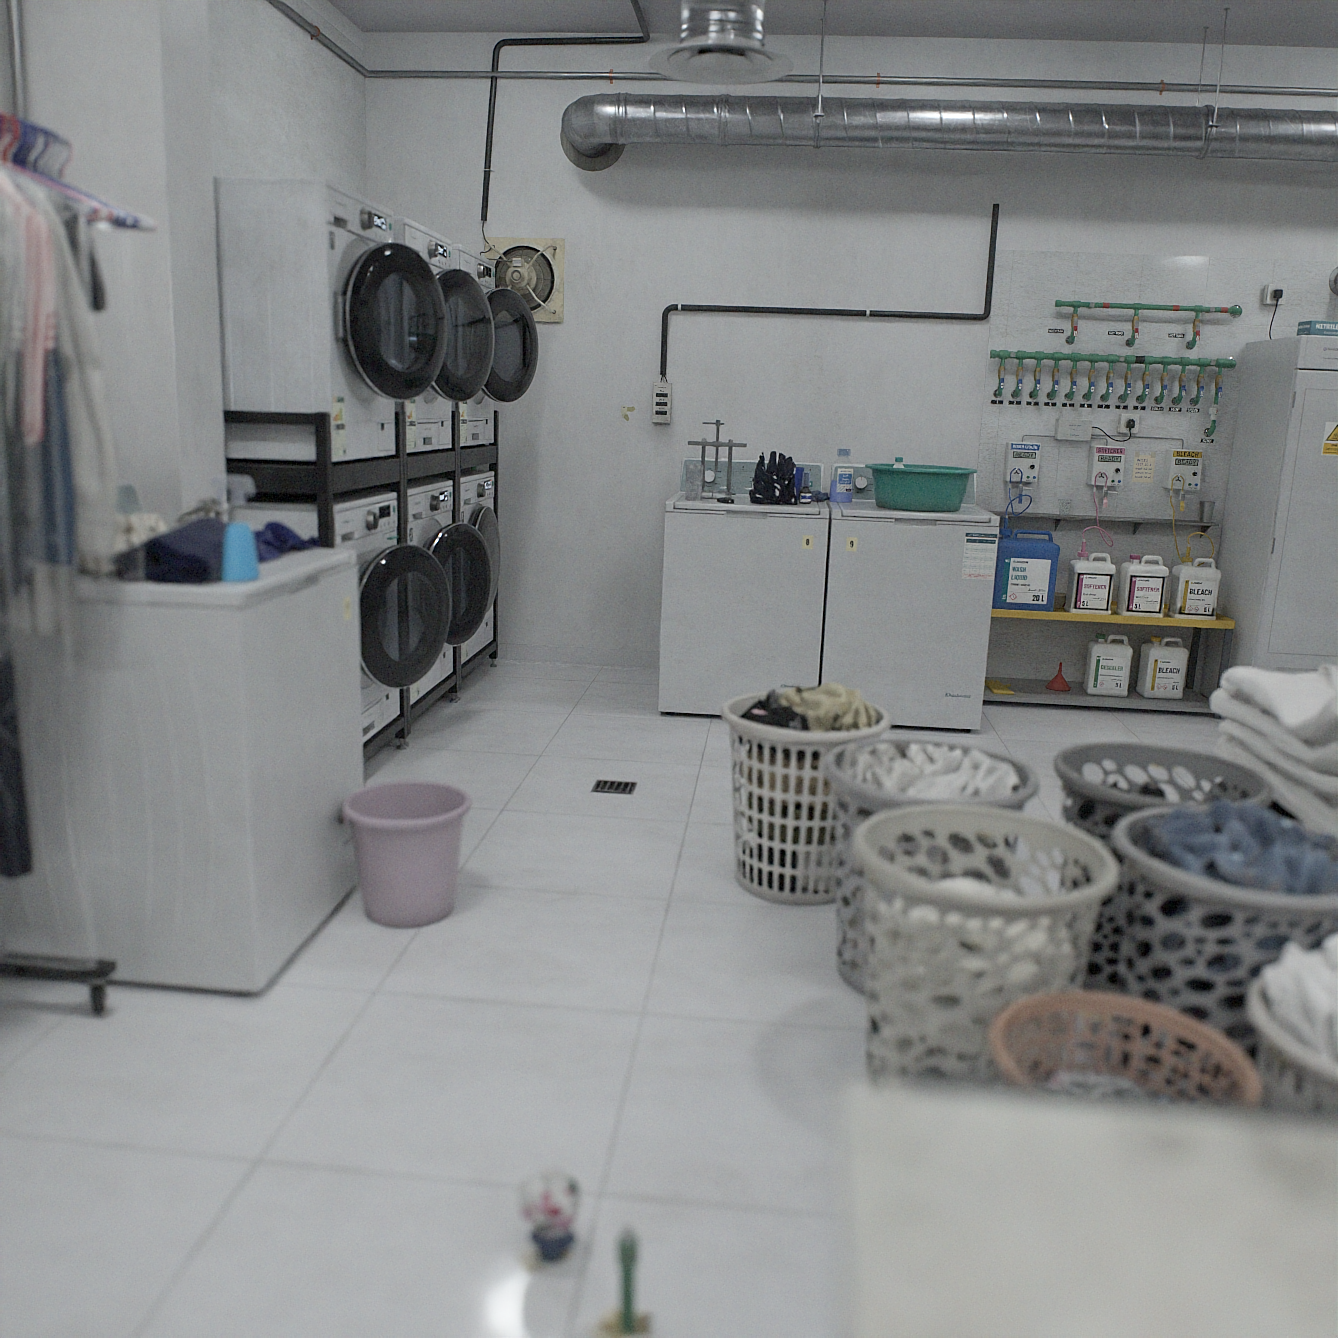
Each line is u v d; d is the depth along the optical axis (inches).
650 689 216.21
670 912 121.60
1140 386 214.02
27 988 100.91
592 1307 67.69
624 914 120.72
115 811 97.57
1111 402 215.12
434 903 115.97
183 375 125.04
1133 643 224.44
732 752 125.90
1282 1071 74.68
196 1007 99.11
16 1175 76.75
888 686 192.80
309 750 108.66
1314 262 206.61
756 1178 79.82
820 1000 104.48
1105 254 209.60
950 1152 29.30
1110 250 209.66
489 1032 97.16
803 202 212.67
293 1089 87.98
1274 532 194.41
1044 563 207.63
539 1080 90.53
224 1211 74.38
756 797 122.76
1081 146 191.92
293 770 105.17
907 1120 30.59
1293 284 207.74
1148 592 208.42
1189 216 207.17
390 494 161.57
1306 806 102.52
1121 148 191.57
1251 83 201.46
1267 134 187.31
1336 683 114.75
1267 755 109.78
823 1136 84.75
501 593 233.99
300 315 136.56
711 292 217.63
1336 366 187.69
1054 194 208.46
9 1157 78.53
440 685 191.78
